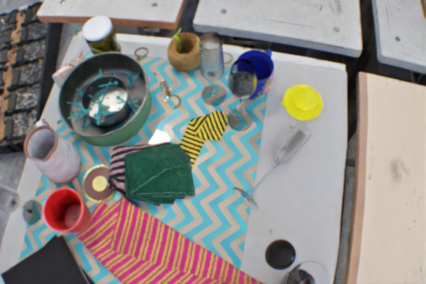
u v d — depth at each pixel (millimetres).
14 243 855
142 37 1105
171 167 879
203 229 869
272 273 822
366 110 1007
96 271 829
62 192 828
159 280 819
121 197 899
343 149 938
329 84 1016
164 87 1015
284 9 1163
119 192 910
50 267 813
